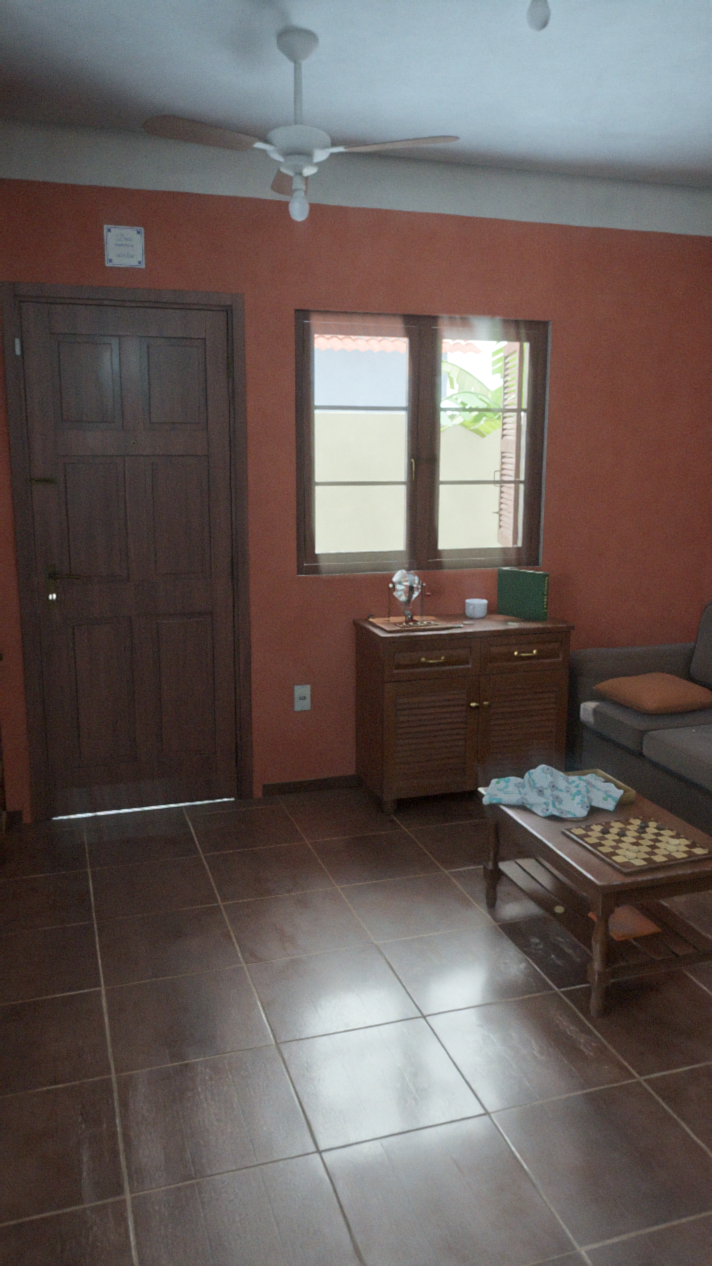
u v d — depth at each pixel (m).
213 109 3.493
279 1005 2.791
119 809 4.215
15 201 3.655
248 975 2.948
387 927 3.240
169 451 4.000
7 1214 2.036
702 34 2.825
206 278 3.919
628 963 2.757
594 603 4.765
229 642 4.229
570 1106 2.375
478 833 4.017
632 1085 2.453
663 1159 2.201
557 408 4.509
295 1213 2.042
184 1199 2.078
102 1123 2.307
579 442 4.577
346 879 3.592
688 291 4.608
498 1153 2.217
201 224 3.875
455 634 4.096
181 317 3.917
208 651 4.219
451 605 4.527
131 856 3.778
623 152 3.989
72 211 3.722
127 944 3.123
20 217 3.670
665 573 4.861
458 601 4.535
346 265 4.084
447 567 4.518
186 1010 2.764
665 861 2.738
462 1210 2.053
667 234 4.519
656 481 4.747
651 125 3.645
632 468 4.692
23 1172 2.152
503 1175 2.151
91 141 3.696
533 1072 2.501
